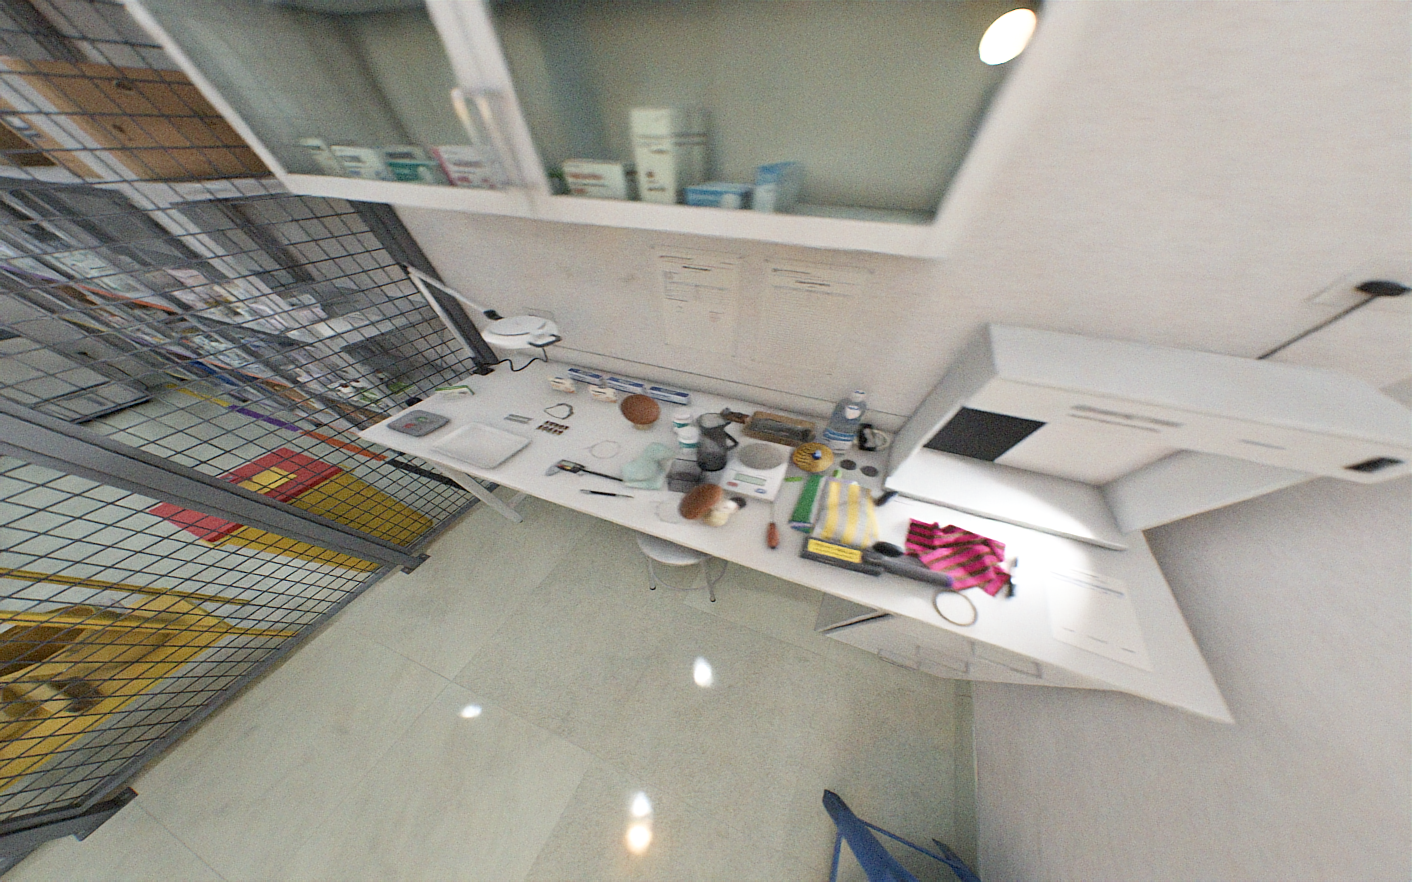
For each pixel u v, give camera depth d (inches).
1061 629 24.19
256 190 31.74
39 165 37.14
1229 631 24.16
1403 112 14.72
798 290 29.99
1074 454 30.82
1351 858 16.73
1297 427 16.80
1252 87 15.40
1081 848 26.79
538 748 41.97
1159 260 20.96
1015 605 25.42
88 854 35.37
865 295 28.54
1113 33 15.45
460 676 47.28
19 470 73.05
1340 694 18.94
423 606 54.01
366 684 46.42
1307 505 23.20
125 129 27.34
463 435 37.99
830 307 30.29
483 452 36.09
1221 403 17.70
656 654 49.66
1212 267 20.45
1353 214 17.26
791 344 34.87
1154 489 27.80
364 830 36.89
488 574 58.02
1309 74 14.72
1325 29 13.86
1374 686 18.08
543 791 39.27
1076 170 19.12
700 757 41.62
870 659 49.66
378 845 36.14
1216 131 16.62
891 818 38.19
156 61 32.80
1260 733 20.96
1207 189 18.14
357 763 40.71
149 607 43.78
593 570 58.86
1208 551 27.24
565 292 39.58
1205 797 21.94
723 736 43.09
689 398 42.61
